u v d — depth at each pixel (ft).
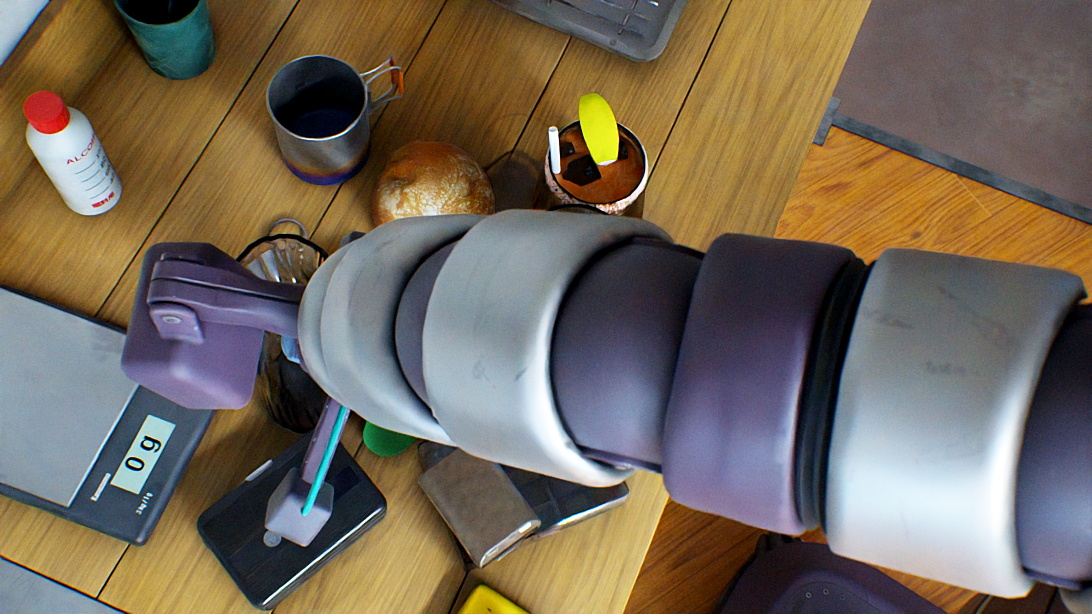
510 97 3.593
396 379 1.490
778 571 5.318
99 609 2.965
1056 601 2.870
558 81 3.625
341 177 3.412
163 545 3.030
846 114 6.921
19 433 3.034
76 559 3.008
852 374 1.112
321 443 1.944
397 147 3.505
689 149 3.560
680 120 3.596
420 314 1.410
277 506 1.900
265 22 3.641
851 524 1.145
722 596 5.487
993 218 6.728
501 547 2.870
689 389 1.178
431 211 3.226
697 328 1.187
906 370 1.095
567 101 3.600
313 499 1.871
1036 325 1.091
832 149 6.843
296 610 2.988
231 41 3.608
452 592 3.025
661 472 1.307
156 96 3.521
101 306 3.267
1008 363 1.073
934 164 6.828
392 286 1.504
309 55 3.297
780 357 1.144
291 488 1.899
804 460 1.153
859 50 7.094
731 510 1.228
